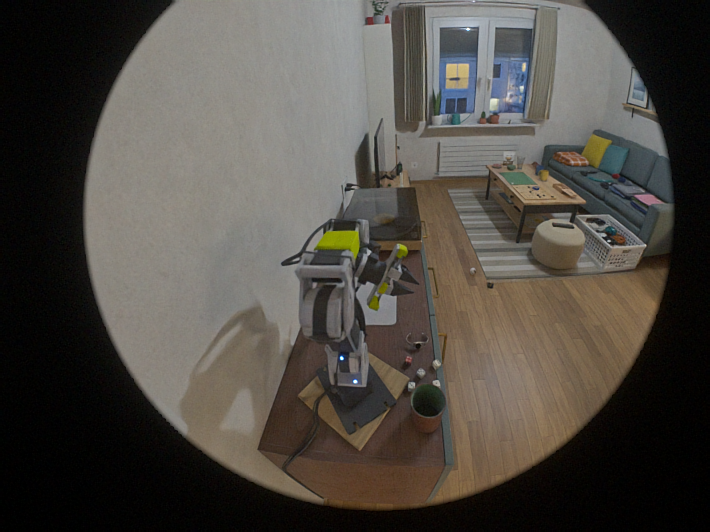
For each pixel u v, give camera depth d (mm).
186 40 337
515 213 2663
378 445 483
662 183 2038
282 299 668
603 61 2909
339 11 1385
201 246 388
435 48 3076
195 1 336
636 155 2418
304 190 849
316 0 962
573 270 2003
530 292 1853
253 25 523
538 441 991
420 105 3262
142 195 283
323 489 650
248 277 518
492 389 1265
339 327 368
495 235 2553
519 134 3494
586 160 3017
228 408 411
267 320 584
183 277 347
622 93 2819
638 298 1637
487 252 2318
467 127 3507
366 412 530
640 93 2427
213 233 418
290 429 515
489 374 1342
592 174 2765
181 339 331
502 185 2739
